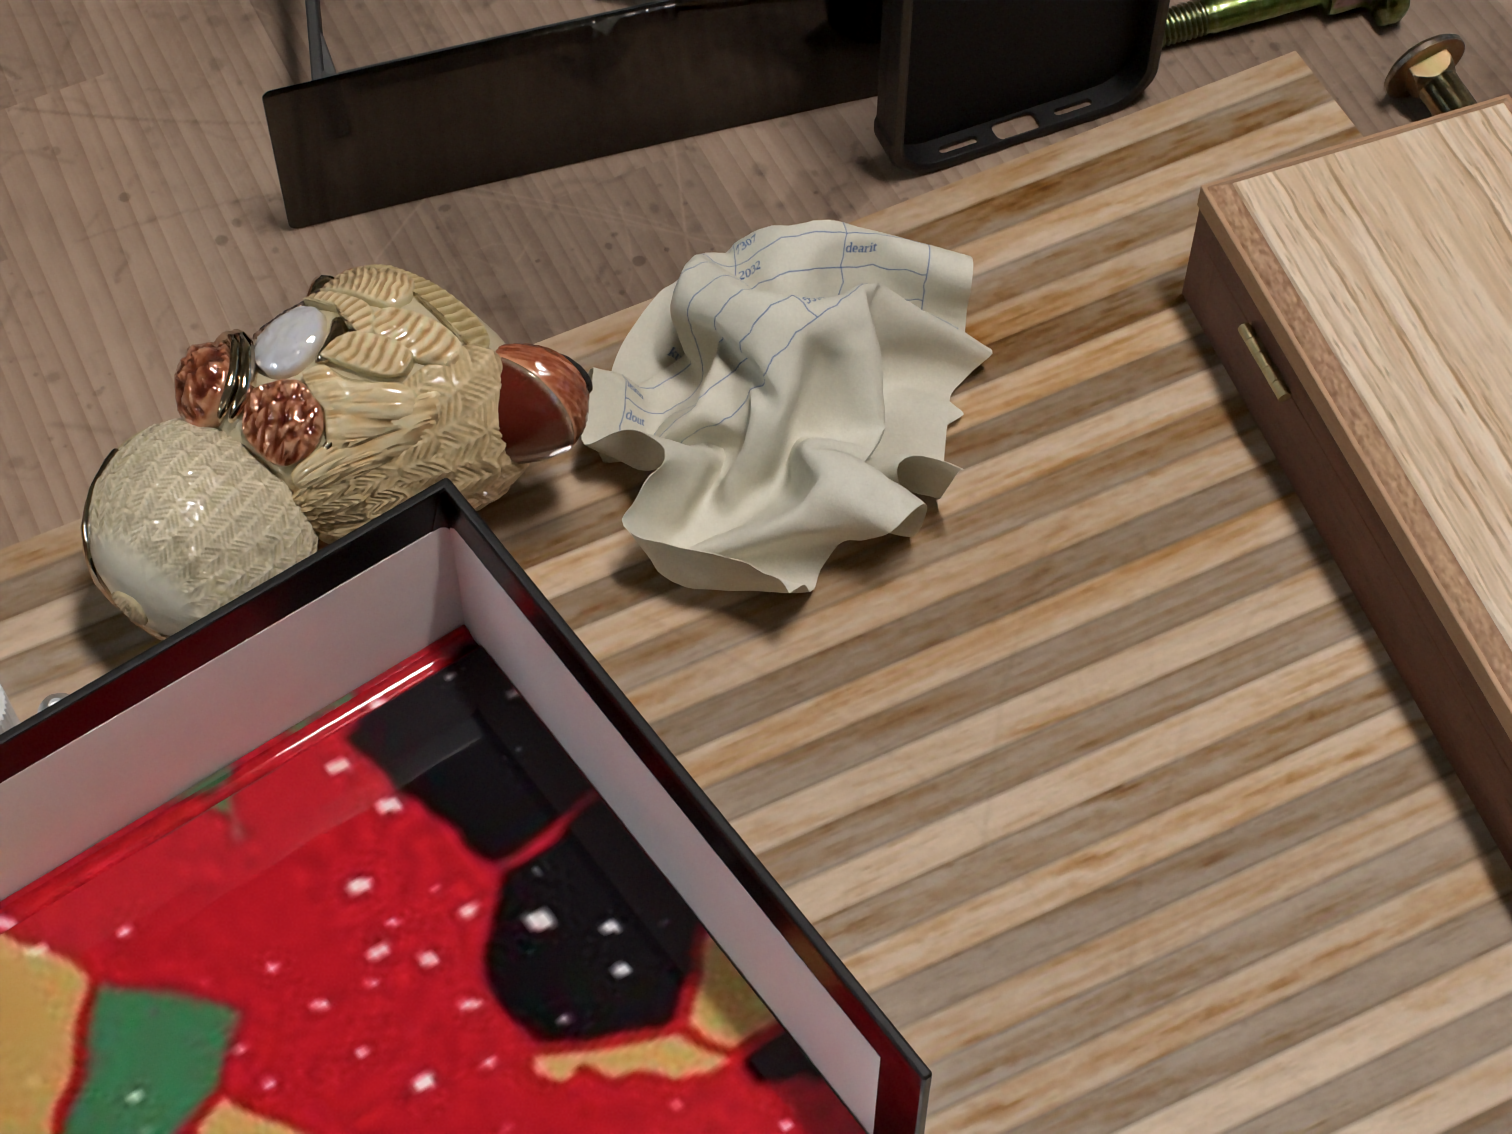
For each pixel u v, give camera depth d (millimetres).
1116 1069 615
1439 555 633
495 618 620
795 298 674
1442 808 649
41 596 677
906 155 747
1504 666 618
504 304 726
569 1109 583
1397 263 673
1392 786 652
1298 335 667
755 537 665
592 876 611
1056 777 653
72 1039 591
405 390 637
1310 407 669
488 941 603
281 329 644
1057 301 725
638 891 609
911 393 702
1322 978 627
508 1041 591
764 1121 582
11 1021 593
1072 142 753
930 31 717
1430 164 689
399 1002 596
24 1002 595
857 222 738
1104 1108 611
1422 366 657
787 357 673
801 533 665
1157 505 692
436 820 618
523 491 694
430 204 743
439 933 604
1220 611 676
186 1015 594
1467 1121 609
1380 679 667
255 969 599
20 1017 594
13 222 740
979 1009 623
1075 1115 610
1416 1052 618
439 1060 589
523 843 615
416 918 606
